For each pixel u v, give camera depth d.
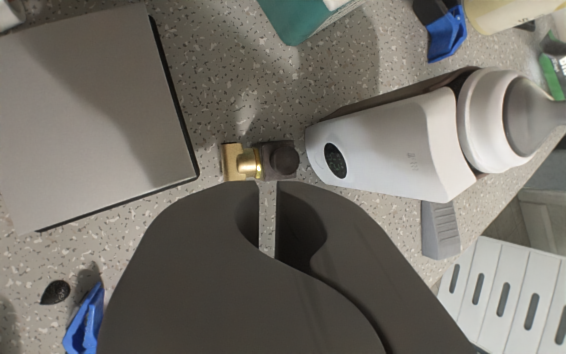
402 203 0.351
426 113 0.146
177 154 0.206
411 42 0.346
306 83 0.303
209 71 0.271
